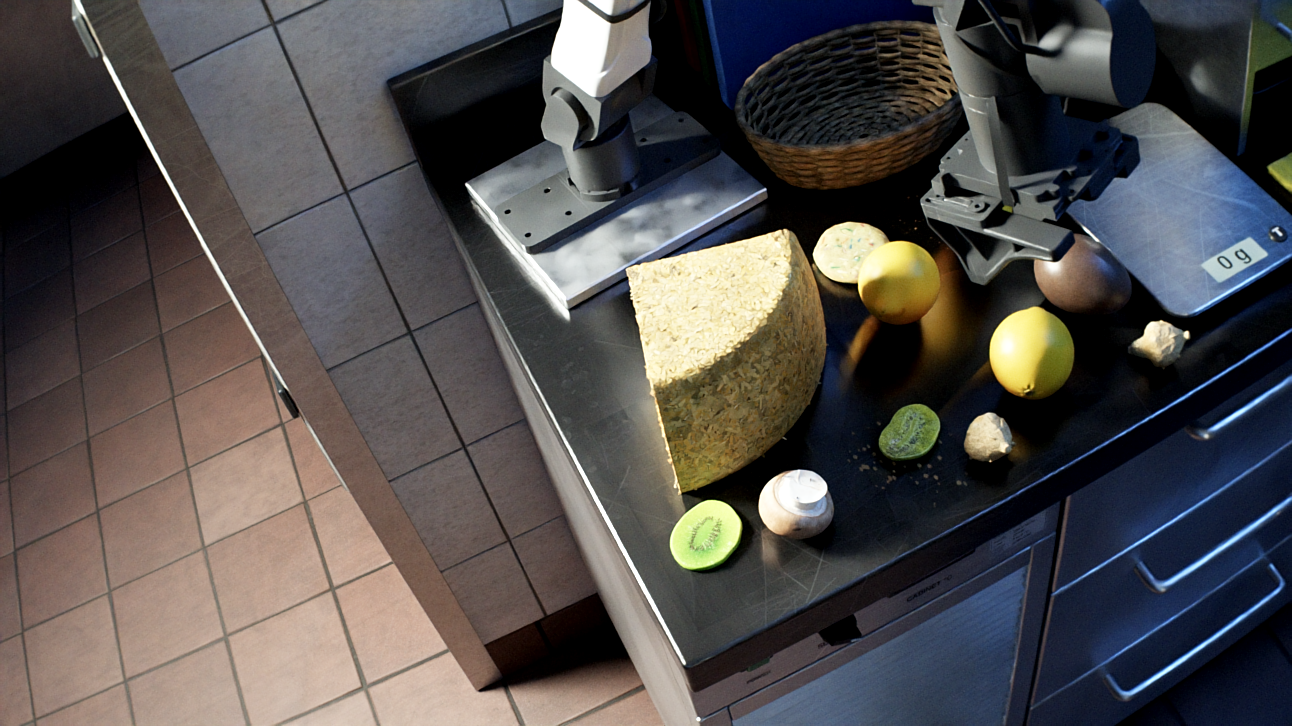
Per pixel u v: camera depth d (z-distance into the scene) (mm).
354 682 1888
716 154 1085
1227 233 902
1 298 2780
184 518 2185
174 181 1098
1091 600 1110
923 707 1111
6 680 2006
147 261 2732
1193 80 994
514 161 1139
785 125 1101
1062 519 975
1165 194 944
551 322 1009
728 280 856
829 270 976
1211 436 907
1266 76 1040
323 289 1252
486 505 1568
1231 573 1260
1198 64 976
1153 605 1201
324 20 1059
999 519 821
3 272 2856
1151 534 1080
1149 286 884
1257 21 875
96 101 2875
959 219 715
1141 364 860
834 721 1046
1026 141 669
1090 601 1111
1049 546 990
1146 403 837
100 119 2912
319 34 1066
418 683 1866
